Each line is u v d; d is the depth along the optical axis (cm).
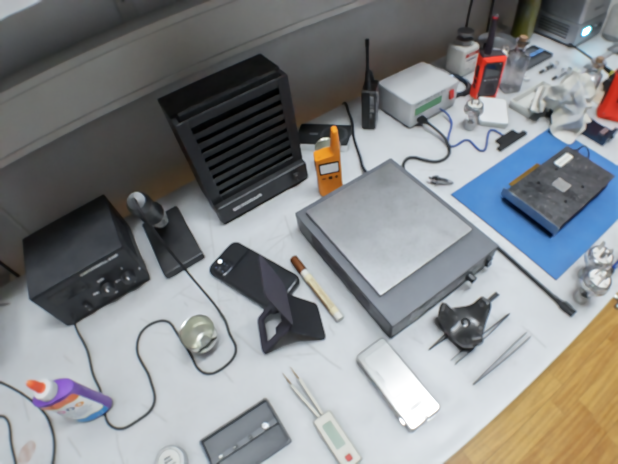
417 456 44.2
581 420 104.2
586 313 52.2
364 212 61.6
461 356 51.3
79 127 65.3
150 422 50.5
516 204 63.6
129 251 60.5
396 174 66.0
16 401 54.0
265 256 66.1
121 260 59.0
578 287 54.9
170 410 51.3
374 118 81.0
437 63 98.7
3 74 52.4
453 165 74.2
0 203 64.7
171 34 58.7
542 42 101.1
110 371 55.9
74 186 71.9
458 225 57.7
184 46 61.3
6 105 50.8
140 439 49.1
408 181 64.7
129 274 60.4
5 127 52.6
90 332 60.6
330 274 62.3
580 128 74.2
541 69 92.4
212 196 66.7
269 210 72.7
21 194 66.3
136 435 49.5
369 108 79.3
